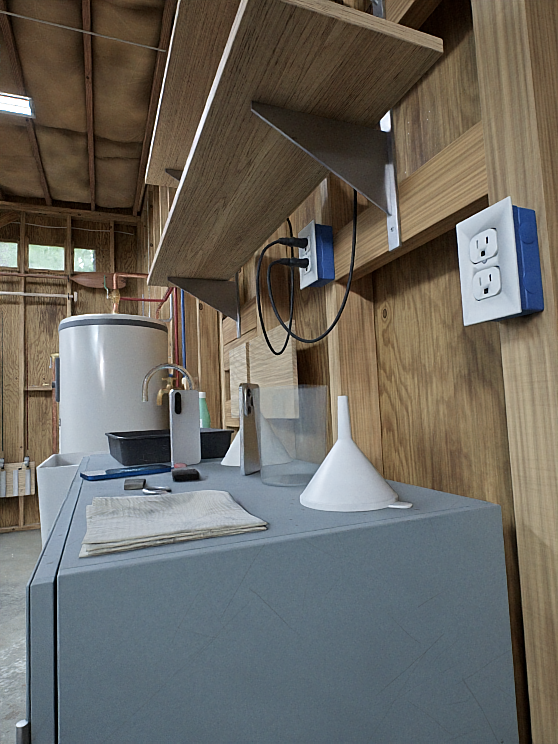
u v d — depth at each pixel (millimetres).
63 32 2431
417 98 742
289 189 829
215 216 931
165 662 338
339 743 383
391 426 818
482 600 454
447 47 676
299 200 875
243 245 1102
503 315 431
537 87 452
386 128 665
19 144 3413
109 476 791
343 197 859
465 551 451
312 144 615
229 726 351
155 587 340
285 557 381
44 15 2321
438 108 696
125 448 983
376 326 859
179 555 351
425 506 482
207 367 1972
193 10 824
